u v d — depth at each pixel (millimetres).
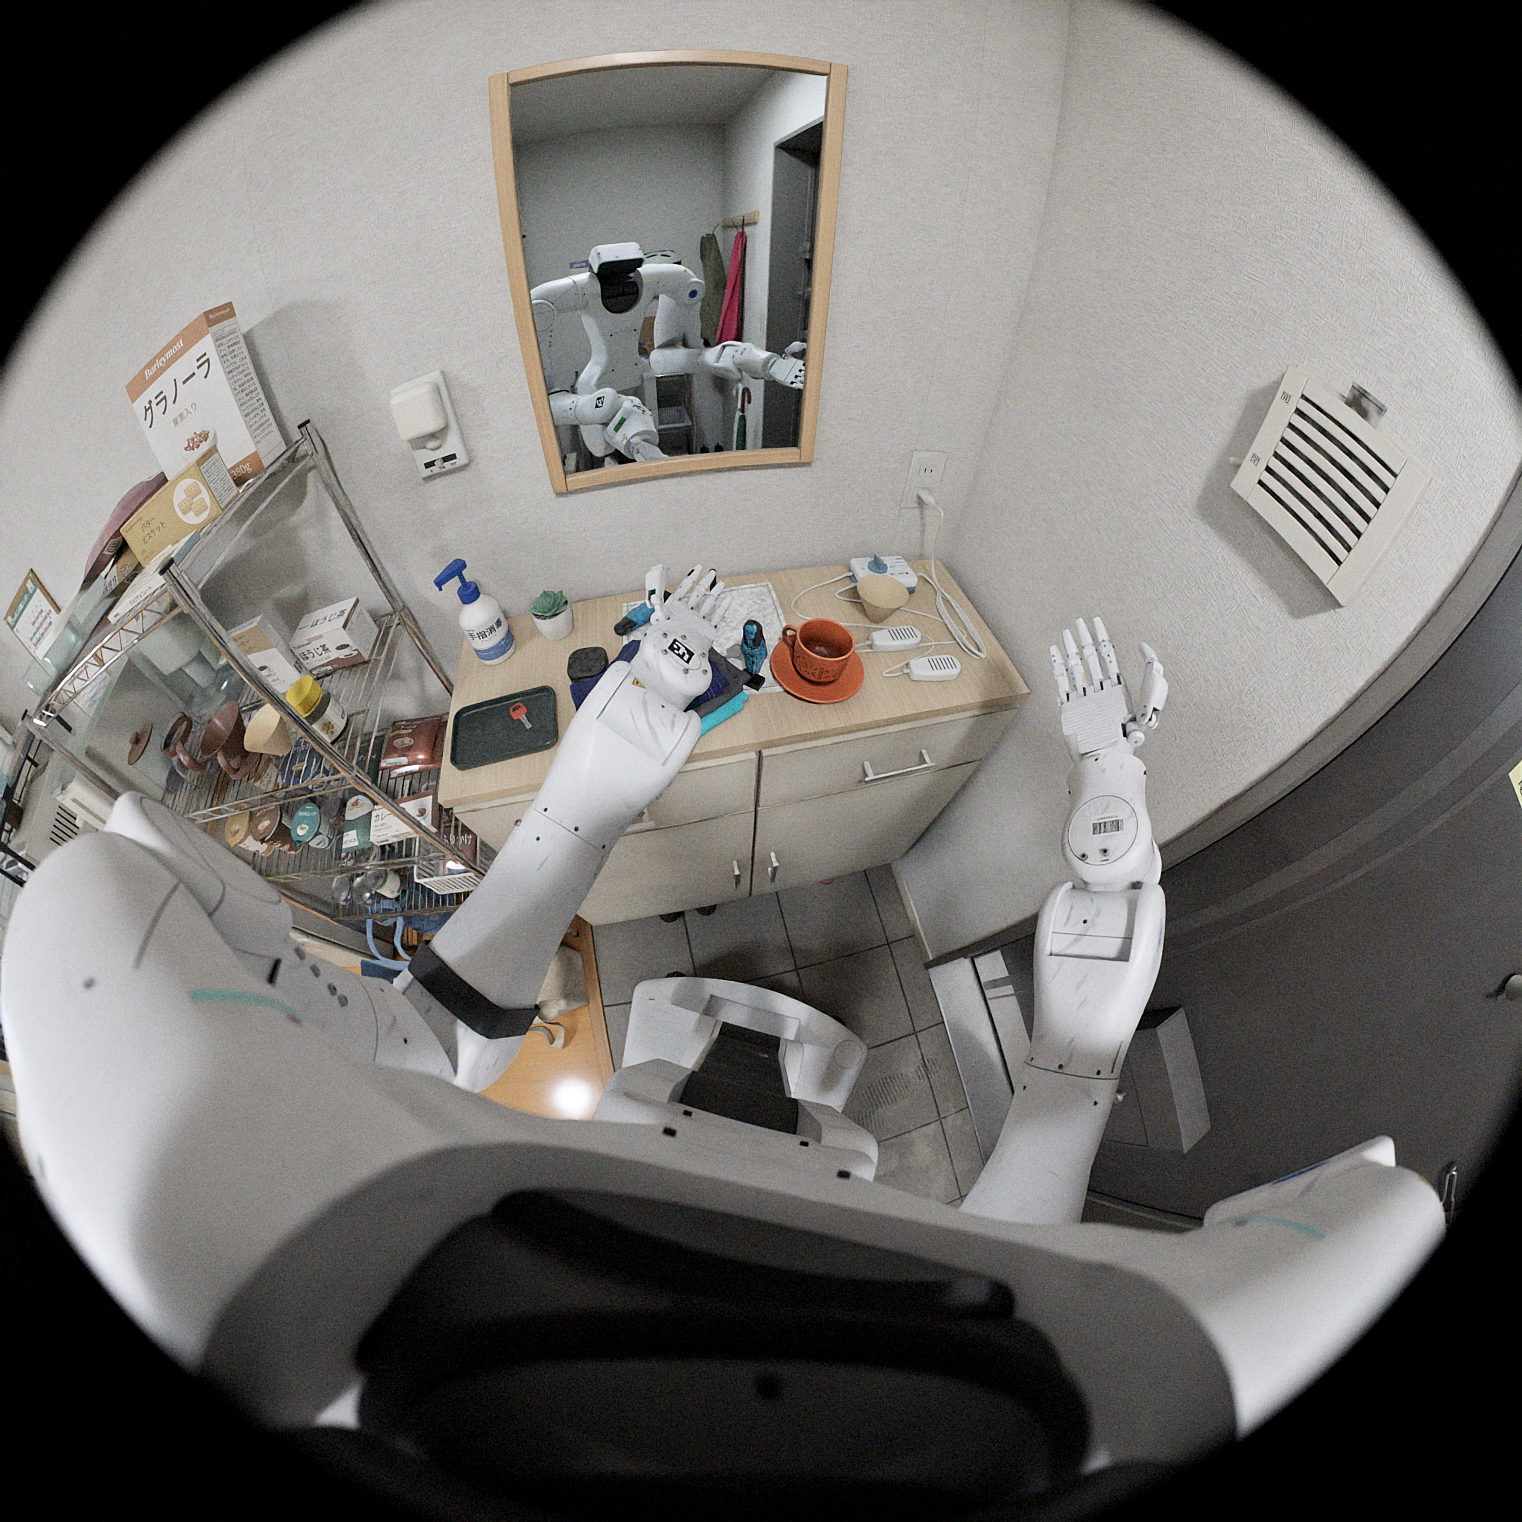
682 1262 59
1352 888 260
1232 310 174
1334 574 190
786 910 1450
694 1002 987
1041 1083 243
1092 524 521
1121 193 182
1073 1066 234
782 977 1338
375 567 570
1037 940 309
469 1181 55
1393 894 191
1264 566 285
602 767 363
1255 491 248
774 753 673
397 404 386
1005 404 595
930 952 1318
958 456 705
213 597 474
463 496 573
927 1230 81
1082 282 335
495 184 221
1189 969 551
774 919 1434
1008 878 895
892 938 1403
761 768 698
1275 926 386
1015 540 693
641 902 1141
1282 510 225
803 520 779
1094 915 284
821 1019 974
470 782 602
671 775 393
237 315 174
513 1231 56
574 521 675
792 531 795
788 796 800
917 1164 1012
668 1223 72
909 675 715
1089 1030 241
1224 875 493
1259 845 428
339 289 243
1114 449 434
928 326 495
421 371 394
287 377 296
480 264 307
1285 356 149
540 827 339
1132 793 303
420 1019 220
